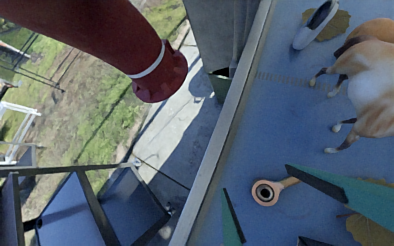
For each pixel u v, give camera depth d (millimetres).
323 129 215
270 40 301
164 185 1196
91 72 2282
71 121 2037
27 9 99
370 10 244
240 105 293
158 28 1976
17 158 2369
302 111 234
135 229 963
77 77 2417
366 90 128
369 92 126
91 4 141
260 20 291
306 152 213
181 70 340
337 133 206
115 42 199
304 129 225
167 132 1358
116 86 1872
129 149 1460
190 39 1677
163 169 1248
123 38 203
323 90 232
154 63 275
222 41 498
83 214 614
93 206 616
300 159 213
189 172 1159
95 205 628
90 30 163
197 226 246
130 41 214
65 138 1957
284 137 232
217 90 993
